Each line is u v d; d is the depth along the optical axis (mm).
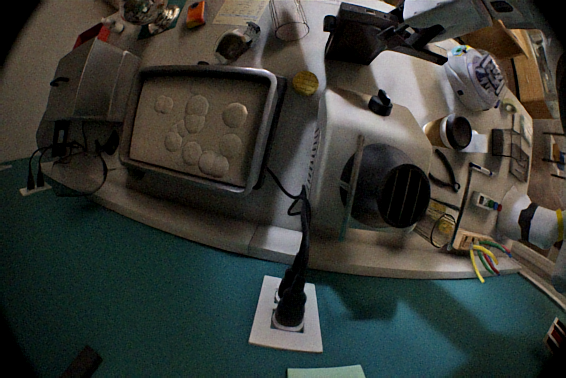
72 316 74
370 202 173
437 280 297
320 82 331
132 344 94
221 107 255
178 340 122
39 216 147
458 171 349
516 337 81
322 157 217
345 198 208
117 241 220
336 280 277
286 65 326
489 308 181
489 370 62
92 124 356
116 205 291
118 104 304
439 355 122
